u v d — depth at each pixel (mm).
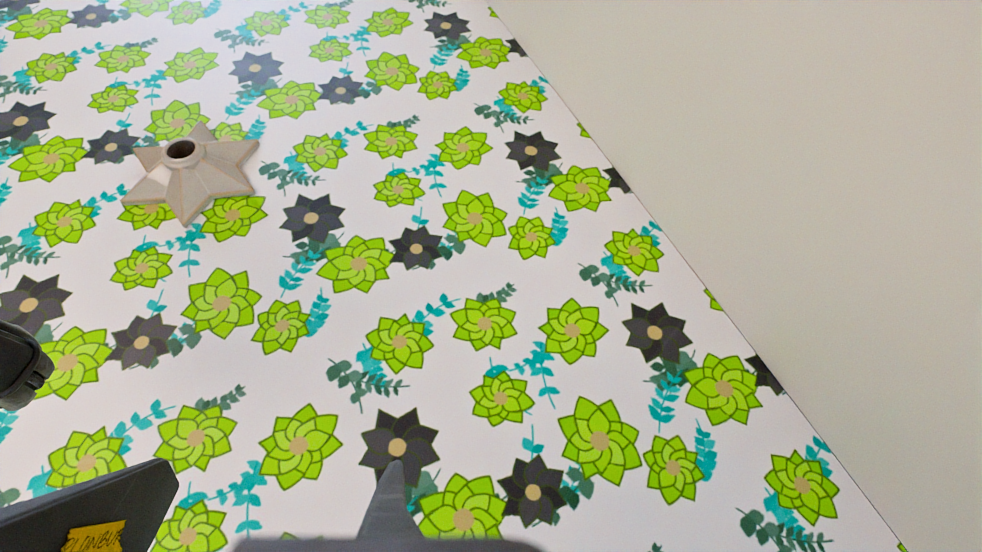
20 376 225
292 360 421
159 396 399
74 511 105
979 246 271
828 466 405
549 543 365
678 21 405
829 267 357
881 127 295
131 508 122
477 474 385
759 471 400
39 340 416
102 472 369
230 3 656
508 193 526
